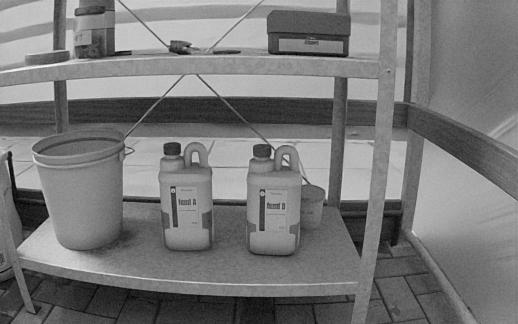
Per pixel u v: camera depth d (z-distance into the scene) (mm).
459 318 800
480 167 714
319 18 754
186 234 868
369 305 965
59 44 1030
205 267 826
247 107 1155
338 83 1077
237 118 1163
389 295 1002
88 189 805
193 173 841
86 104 1143
